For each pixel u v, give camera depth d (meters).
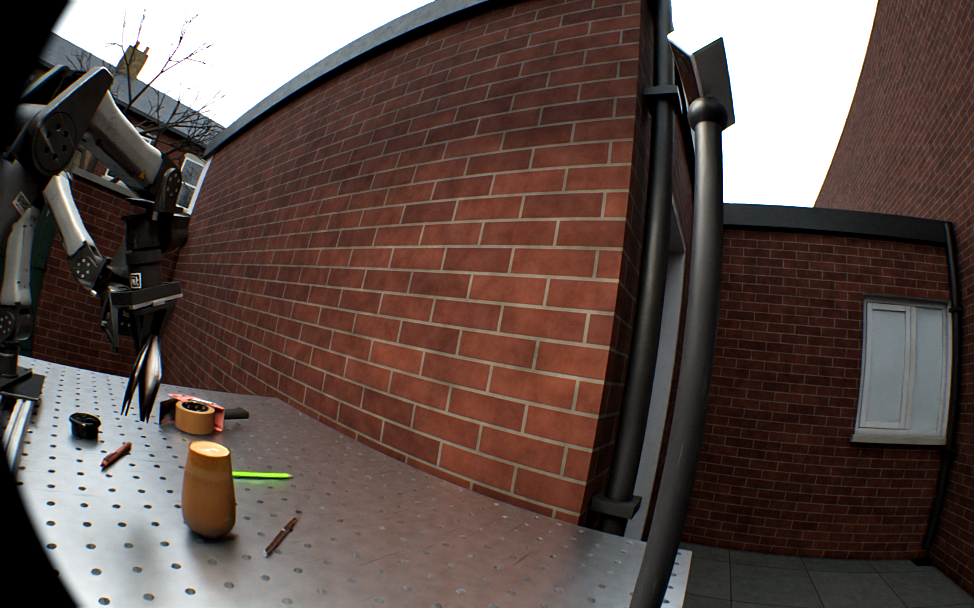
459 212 1.117
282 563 0.352
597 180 0.945
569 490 0.794
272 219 1.715
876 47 2.922
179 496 0.379
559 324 0.899
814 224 2.626
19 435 0.198
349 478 0.731
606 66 1.022
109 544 0.201
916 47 2.031
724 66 0.205
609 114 0.976
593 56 1.052
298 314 1.387
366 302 1.208
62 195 0.348
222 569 0.284
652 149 0.986
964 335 1.801
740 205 2.941
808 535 2.137
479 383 0.954
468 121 1.205
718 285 0.198
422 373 1.039
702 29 0.191
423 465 0.970
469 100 1.234
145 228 0.358
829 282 2.530
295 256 1.500
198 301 2.094
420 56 1.471
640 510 1.923
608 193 0.923
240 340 1.612
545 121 1.064
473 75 1.265
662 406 2.024
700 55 0.193
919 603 1.073
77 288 1.791
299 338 1.349
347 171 1.465
